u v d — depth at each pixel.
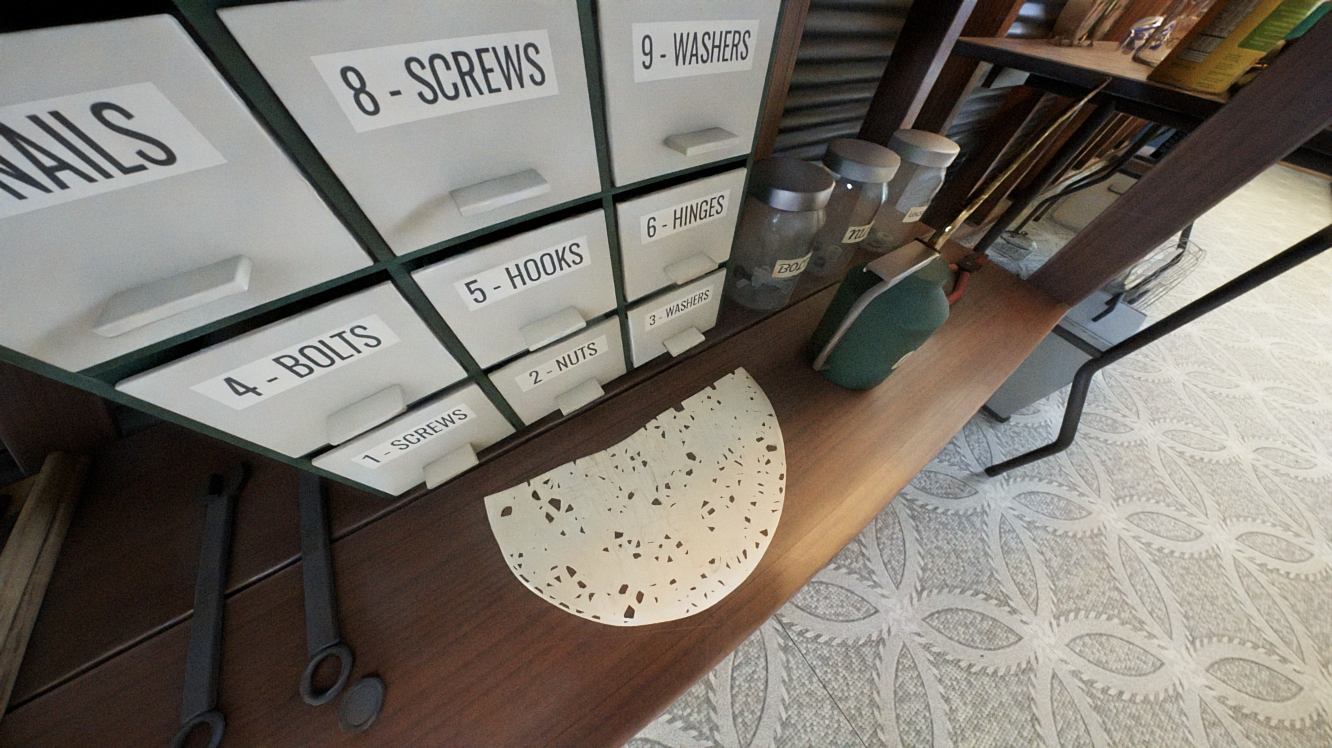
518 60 0.099
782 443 0.249
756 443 0.246
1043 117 1.150
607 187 0.153
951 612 0.624
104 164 0.065
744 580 0.196
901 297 0.210
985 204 1.427
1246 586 0.644
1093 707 0.531
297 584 0.184
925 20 0.357
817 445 0.250
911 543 0.703
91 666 0.156
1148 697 0.537
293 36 0.070
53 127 0.058
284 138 0.082
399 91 0.088
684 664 0.171
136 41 0.058
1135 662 0.569
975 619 0.616
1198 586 0.645
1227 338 1.152
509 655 0.170
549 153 0.125
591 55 0.111
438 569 0.193
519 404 0.225
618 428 0.255
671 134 0.149
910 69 0.392
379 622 0.176
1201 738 0.501
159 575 0.181
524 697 0.160
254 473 0.222
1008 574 0.664
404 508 0.214
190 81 0.065
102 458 0.223
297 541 0.198
